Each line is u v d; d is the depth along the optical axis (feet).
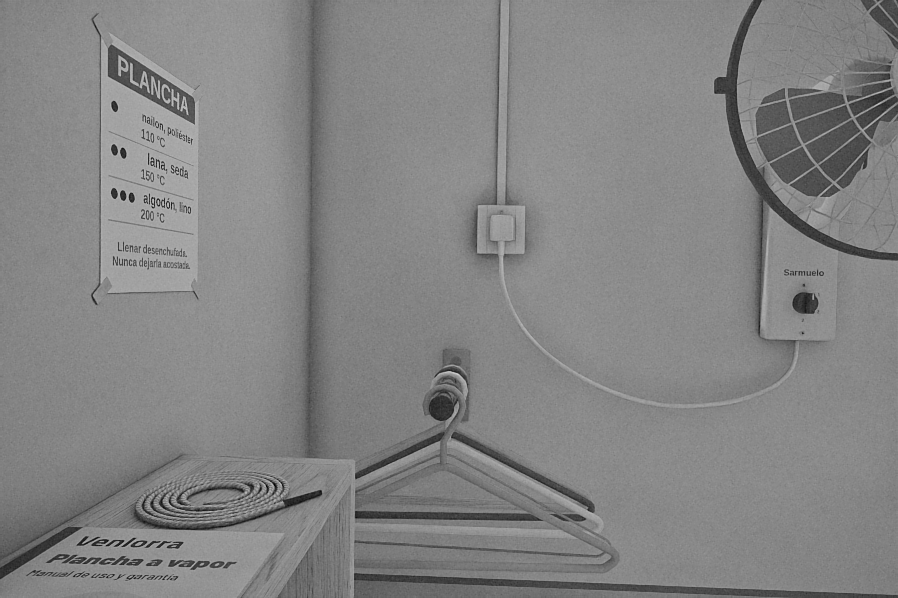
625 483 3.172
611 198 3.141
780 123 2.352
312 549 1.791
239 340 2.285
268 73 2.540
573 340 3.167
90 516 1.364
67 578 1.064
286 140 2.788
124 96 1.523
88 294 1.401
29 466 1.226
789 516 3.136
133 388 1.590
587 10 3.124
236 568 1.111
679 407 3.057
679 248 3.130
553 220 3.158
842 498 3.121
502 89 3.129
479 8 3.150
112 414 1.501
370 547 3.245
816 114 2.178
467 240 3.182
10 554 1.172
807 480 3.127
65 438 1.332
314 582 1.793
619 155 3.134
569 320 3.166
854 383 3.104
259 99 2.444
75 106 1.345
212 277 2.046
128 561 1.131
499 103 3.132
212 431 2.067
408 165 3.187
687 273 3.131
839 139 2.317
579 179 3.146
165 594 1.015
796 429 3.124
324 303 3.226
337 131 3.201
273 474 1.632
